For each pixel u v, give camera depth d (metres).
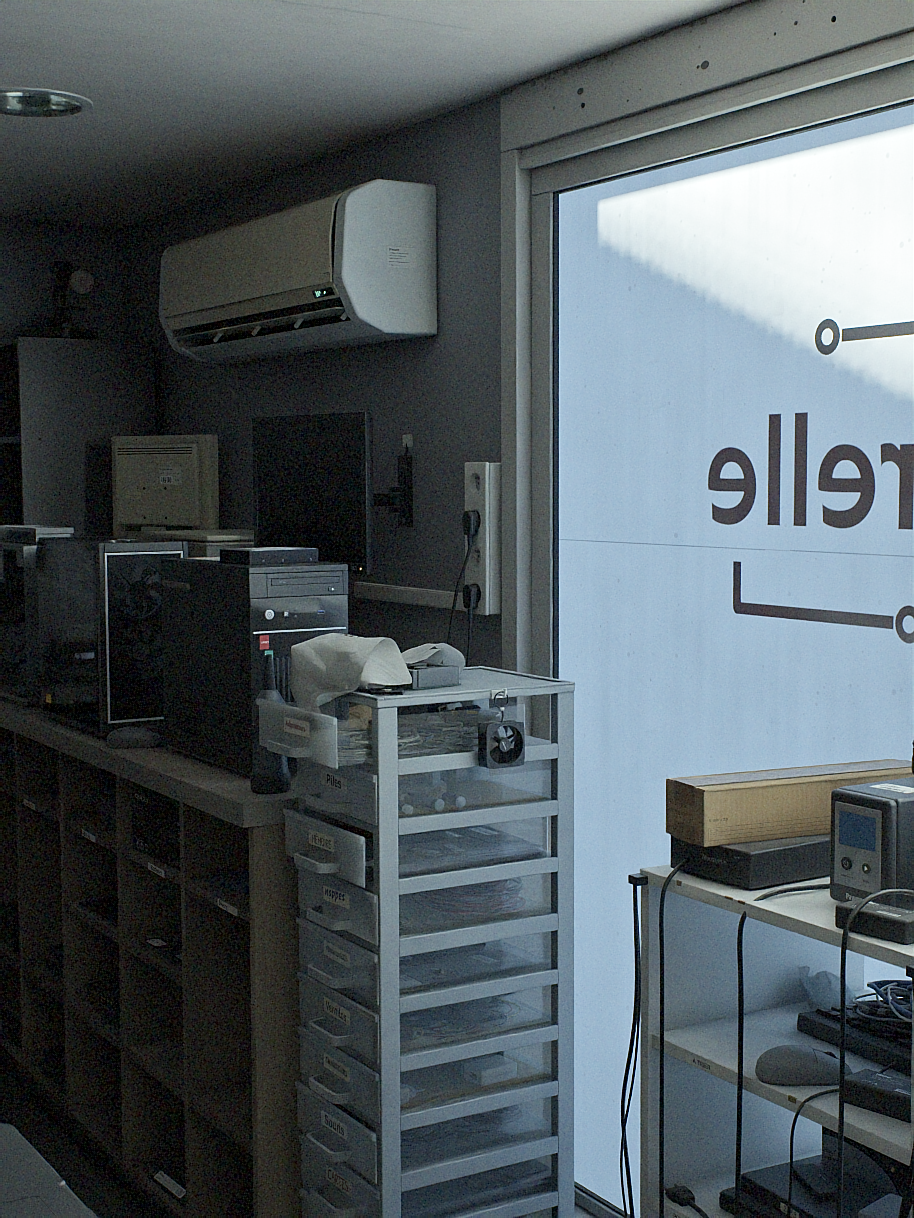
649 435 2.963
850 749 2.579
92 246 4.938
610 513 3.070
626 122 2.918
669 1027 2.301
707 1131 2.348
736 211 2.743
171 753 3.311
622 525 3.041
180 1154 3.543
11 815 4.336
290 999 2.873
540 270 3.195
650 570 2.978
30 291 4.854
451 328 3.438
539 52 2.940
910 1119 1.966
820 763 2.636
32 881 4.048
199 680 3.175
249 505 4.315
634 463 3.003
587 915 3.191
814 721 2.643
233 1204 3.240
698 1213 2.247
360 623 3.832
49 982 3.923
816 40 2.504
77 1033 3.788
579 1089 3.241
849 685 2.575
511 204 3.210
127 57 2.965
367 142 3.700
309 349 3.865
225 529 4.450
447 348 3.455
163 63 3.008
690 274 2.848
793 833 2.229
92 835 3.576
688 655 2.899
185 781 3.011
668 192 2.888
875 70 2.437
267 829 2.829
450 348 3.445
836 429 2.573
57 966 3.985
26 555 3.934
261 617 2.979
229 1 2.619
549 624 3.224
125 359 4.668
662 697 2.966
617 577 3.061
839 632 2.588
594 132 2.997
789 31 2.552
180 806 3.142
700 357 2.836
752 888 2.148
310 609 3.027
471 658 3.432
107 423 4.654
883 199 2.471
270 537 3.711
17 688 4.032
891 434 2.478
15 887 4.354
